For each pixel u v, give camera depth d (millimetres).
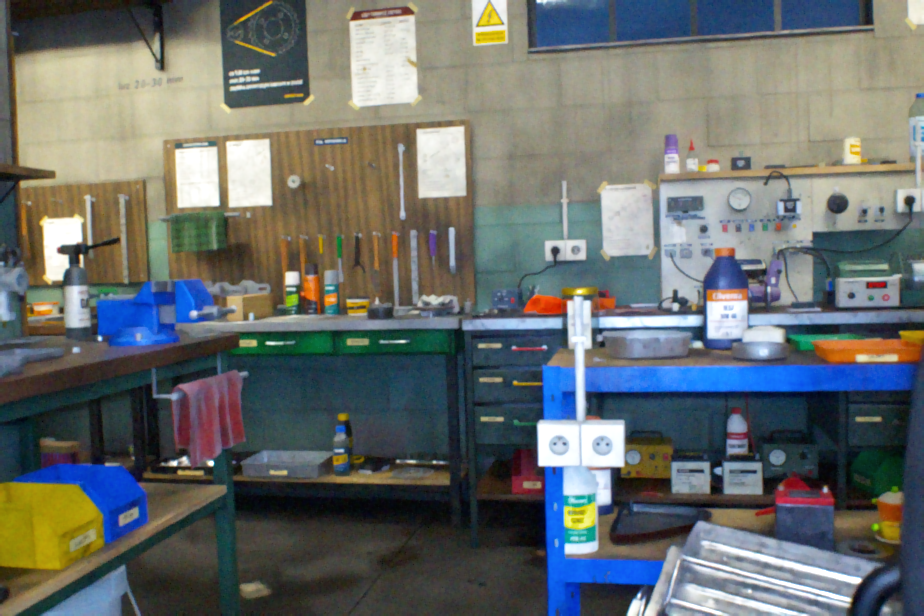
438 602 2766
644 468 3415
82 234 4197
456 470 3499
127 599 2851
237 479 3690
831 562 1683
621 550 1863
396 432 3970
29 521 1694
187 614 2717
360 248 3928
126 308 2097
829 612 1609
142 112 4114
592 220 3739
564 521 1847
